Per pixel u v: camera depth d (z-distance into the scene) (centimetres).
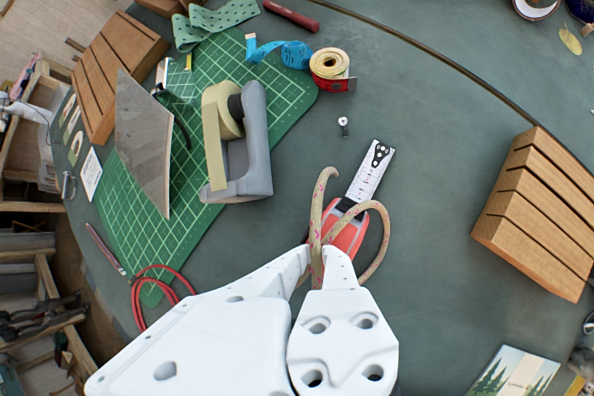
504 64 22.9
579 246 14.8
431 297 18.1
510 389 14.6
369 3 25.4
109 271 18.9
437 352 16.8
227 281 18.9
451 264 18.7
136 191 20.8
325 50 20.7
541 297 17.2
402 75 22.7
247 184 15.1
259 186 17.1
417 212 19.8
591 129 20.8
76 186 21.9
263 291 5.7
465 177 20.3
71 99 26.3
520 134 19.8
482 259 18.6
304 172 20.9
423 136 21.2
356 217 14.8
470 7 25.1
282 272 7.1
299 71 22.9
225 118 15.7
